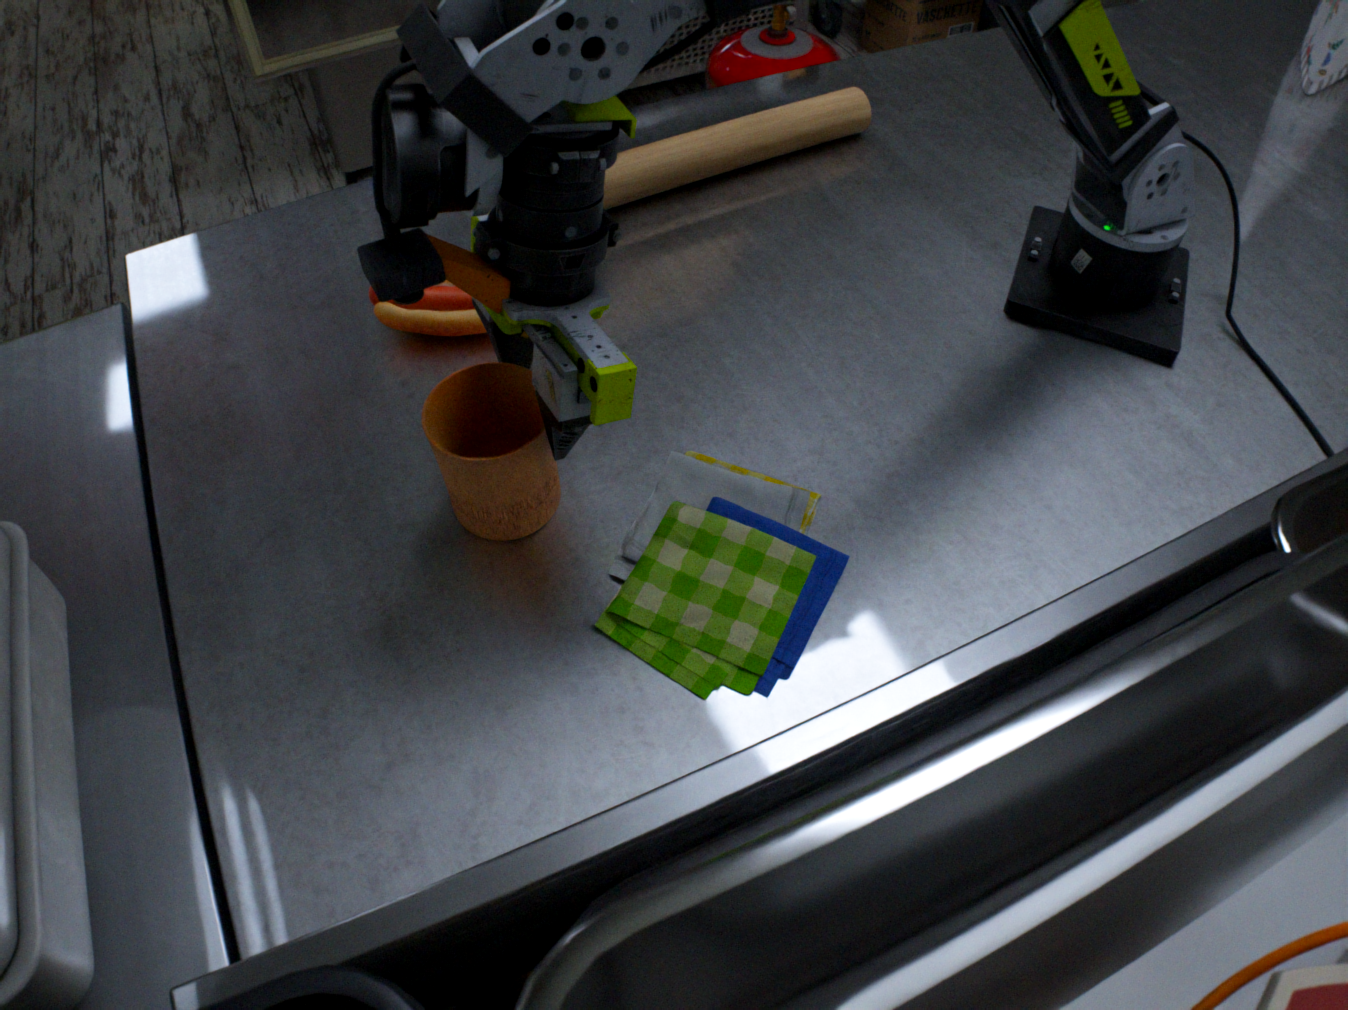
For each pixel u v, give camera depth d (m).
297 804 0.517
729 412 0.693
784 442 0.676
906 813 0.212
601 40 0.420
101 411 0.696
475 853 0.502
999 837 0.244
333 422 0.690
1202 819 0.226
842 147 0.902
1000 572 0.609
